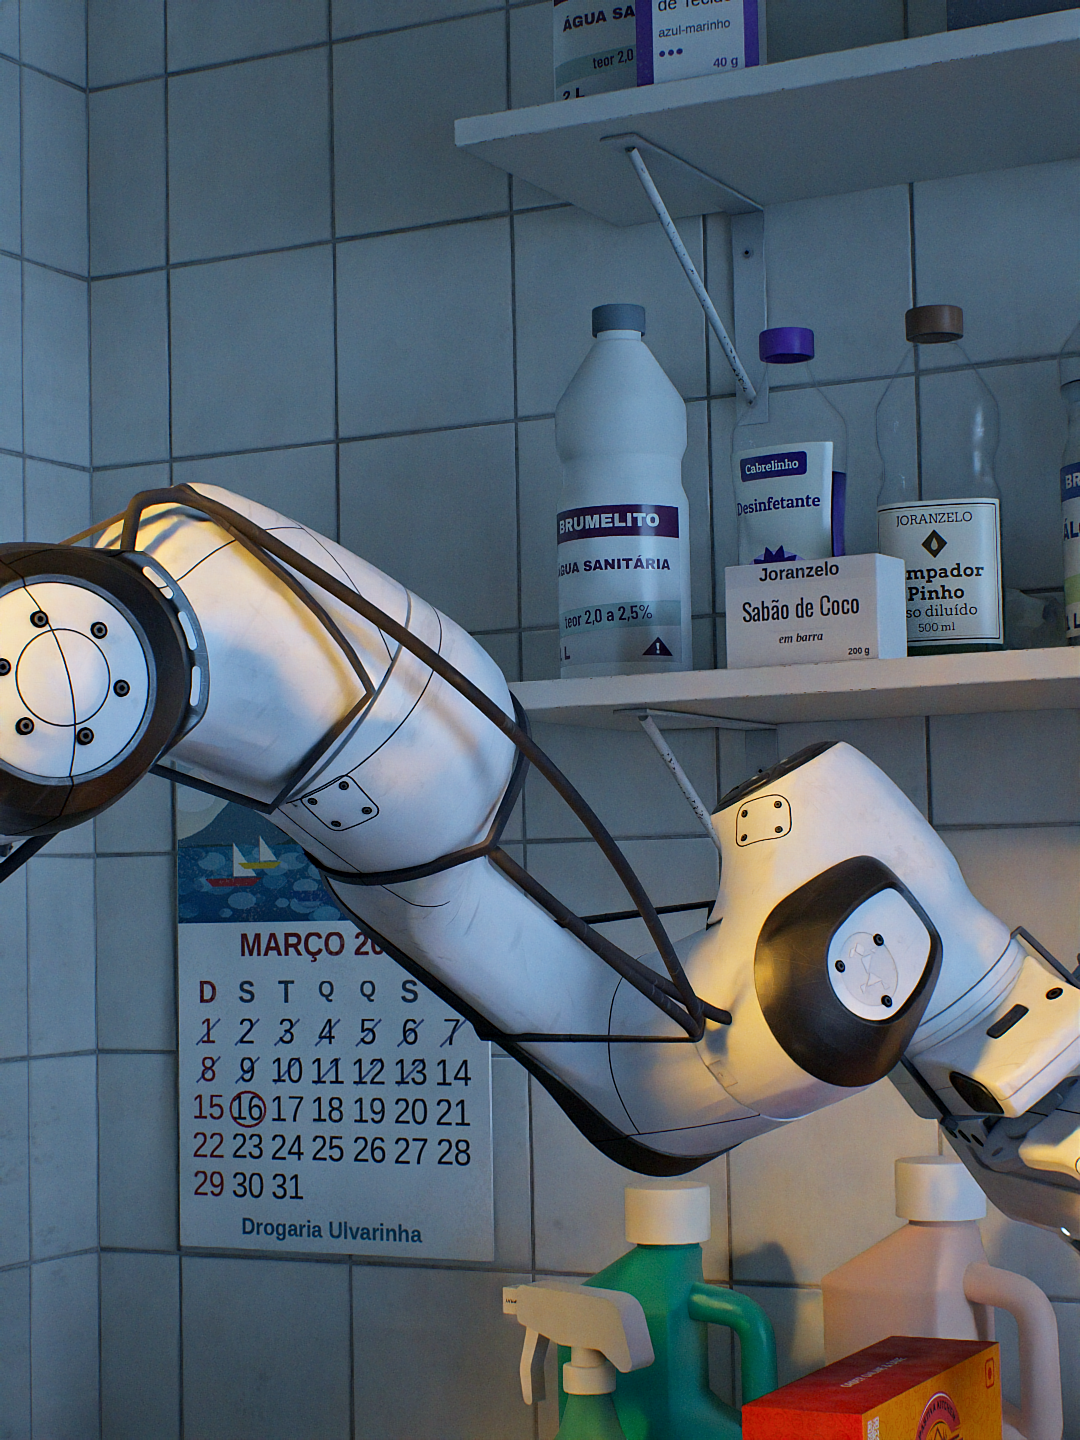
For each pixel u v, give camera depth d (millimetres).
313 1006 1960
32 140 2045
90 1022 2056
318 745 1026
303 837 1069
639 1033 1180
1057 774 1713
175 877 2036
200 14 2062
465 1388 1894
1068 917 1705
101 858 2068
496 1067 1895
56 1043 2017
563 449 1710
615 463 1687
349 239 1990
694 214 1847
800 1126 1784
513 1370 1877
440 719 1041
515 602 1906
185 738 1021
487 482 1922
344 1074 1944
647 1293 1649
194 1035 2008
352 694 1024
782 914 1140
